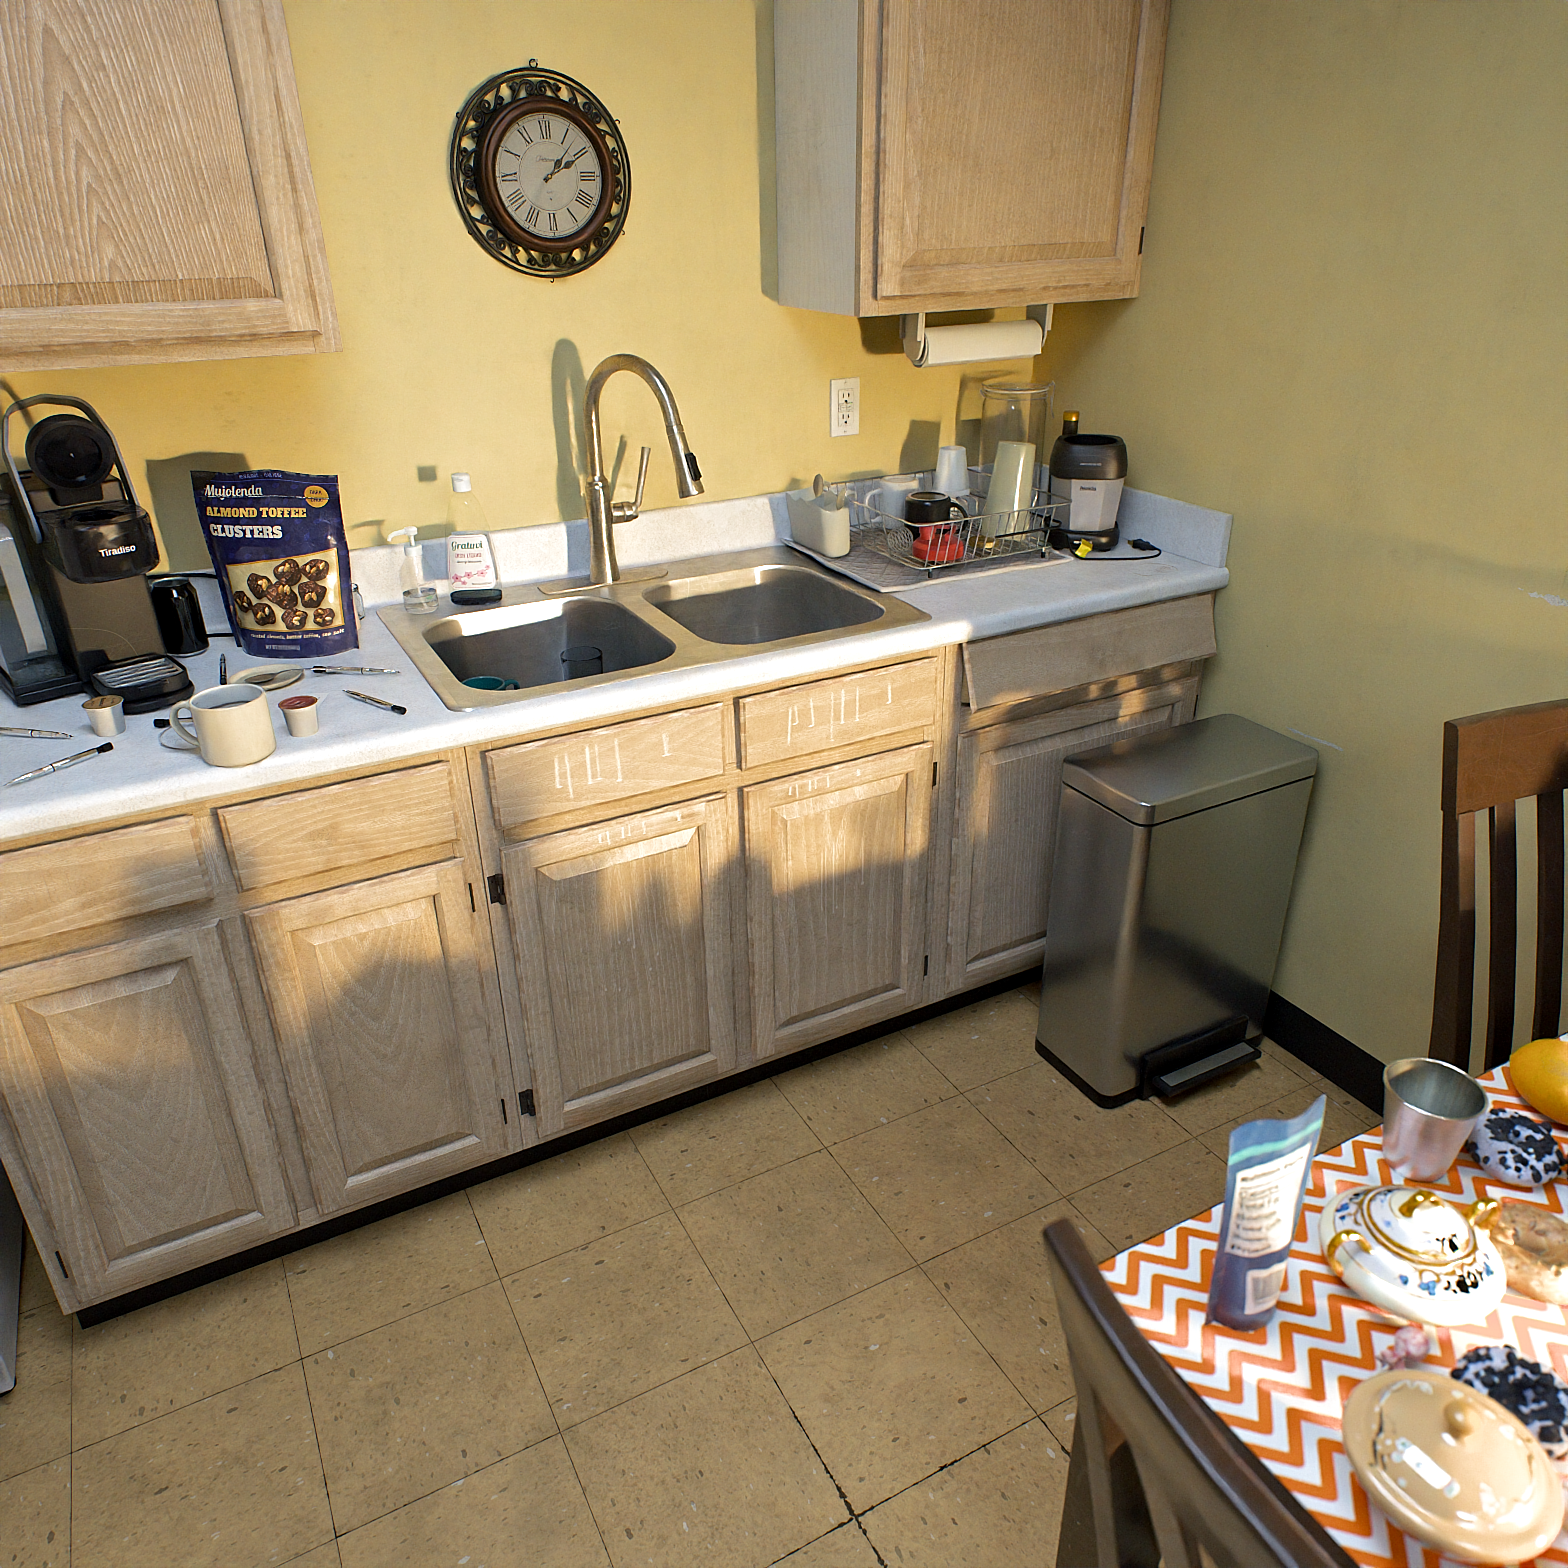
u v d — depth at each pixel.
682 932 2.017
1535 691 1.832
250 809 1.592
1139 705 2.330
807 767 2.031
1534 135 1.666
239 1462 1.679
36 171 1.474
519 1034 1.965
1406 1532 0.773
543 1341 1.844
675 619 2.308
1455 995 1.476
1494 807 1.474
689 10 2.050
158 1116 1.701
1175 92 2.171
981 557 2.283
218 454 1.974
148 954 1.603
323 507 1.857
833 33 1.971
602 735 1.799
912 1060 2.421
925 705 2.076
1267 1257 0.925
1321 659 2.160
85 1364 1.824
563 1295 1.919
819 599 2.320
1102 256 2.265
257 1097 1.762
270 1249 1.983
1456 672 1.938
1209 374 2.240
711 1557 1.552
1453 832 1.438
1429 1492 0.760
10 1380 1.753
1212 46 2.083
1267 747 2.179
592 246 2.123
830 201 2.087
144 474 1.936
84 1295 1.755
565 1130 2.091
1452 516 1.886
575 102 2.010
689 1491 1.630
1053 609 2.122
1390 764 2.083
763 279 2.294
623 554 2.354
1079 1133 2.229
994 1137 2.222
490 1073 1.942
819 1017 2.259
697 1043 2.131
